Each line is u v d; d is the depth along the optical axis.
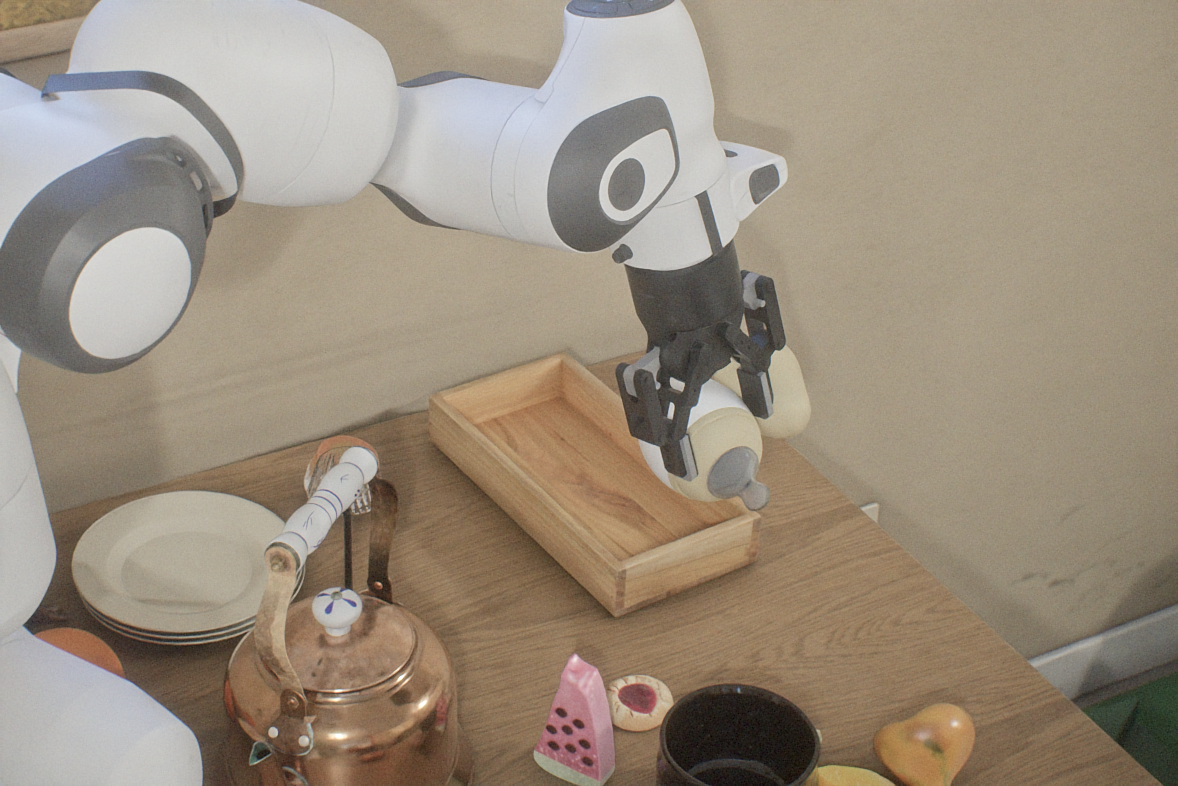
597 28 1.388
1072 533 2.812
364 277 2.106
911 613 1.907
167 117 1.105
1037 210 2.514
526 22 2.065
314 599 1.648
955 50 2.343
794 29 2.224
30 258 1.031
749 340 1.554
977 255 2.499
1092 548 2.847
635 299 1.509
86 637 1.757
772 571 1.952
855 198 2.369
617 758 1.744
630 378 1.500
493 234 1.416
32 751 1.190
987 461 2.669
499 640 1.863
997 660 1.856
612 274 2.252
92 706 1.206
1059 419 2.699
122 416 2.044
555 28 2.084
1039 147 2.470
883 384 2.520
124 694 1.223
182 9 1.113
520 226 1.379
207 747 1.744
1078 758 1.756
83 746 1.188
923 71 2.334
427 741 1.638
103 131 1.082
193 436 2.092
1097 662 2.940
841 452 2.537
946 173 2.418
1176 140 2.574
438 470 2.071
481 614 1.892
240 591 1.885
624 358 2.245
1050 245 2.551
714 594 1.922
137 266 1.044
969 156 2.423
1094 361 2.682
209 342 2.054
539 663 1.839
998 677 1.838
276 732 1.610
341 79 1.172
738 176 1.477
